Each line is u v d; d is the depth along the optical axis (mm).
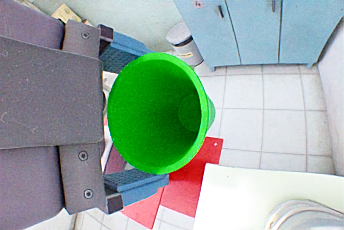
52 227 1214
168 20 1415
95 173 67
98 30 79
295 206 212
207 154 1155
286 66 1126
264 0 670
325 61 872
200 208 366
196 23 952
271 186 313
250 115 1131
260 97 1145
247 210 315
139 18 1446
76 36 68
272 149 965
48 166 51
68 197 55
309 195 267
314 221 135
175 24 1447
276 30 813
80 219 1454
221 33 979
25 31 50
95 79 53
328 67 836
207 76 1449
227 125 1186
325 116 857
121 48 99
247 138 1078
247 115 1142
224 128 1188
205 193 378
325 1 595
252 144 1045
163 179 108
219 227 326
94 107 52
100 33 85
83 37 71
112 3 1294
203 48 1159
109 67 122
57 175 55
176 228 1027
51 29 58
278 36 847
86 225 1385
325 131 827
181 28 1296
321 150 801
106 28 89
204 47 1146
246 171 355
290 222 165
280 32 824
